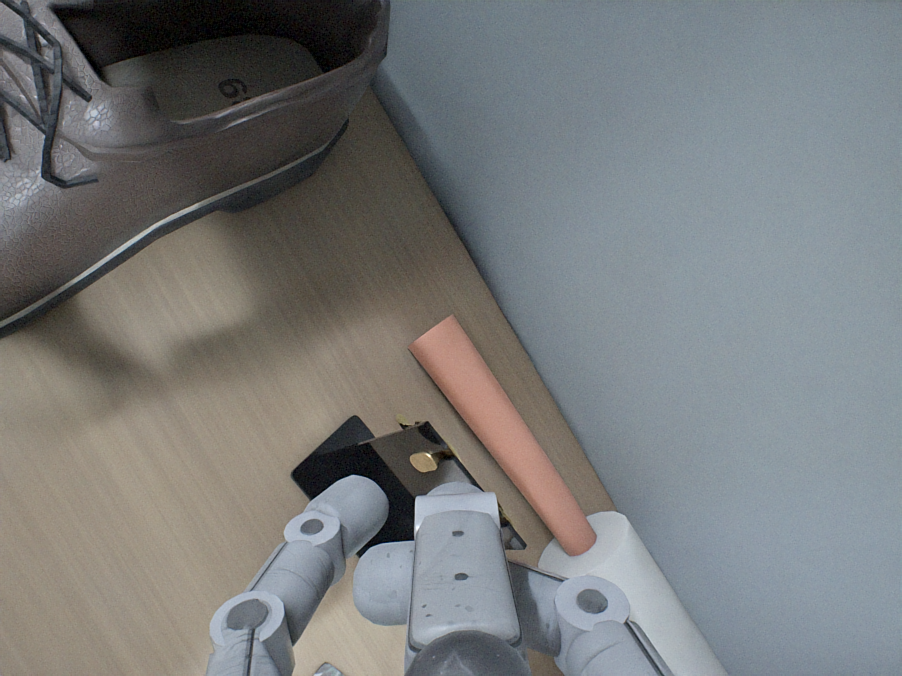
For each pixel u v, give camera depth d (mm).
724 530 303
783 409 253
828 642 288
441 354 258
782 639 308
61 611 184
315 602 154
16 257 167
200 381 226
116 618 191
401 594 149
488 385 261
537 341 338
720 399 272
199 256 239
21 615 179
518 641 87
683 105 227
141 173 178
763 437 265
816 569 275
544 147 279
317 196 276
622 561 251
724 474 288
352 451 226
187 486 214
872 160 193
